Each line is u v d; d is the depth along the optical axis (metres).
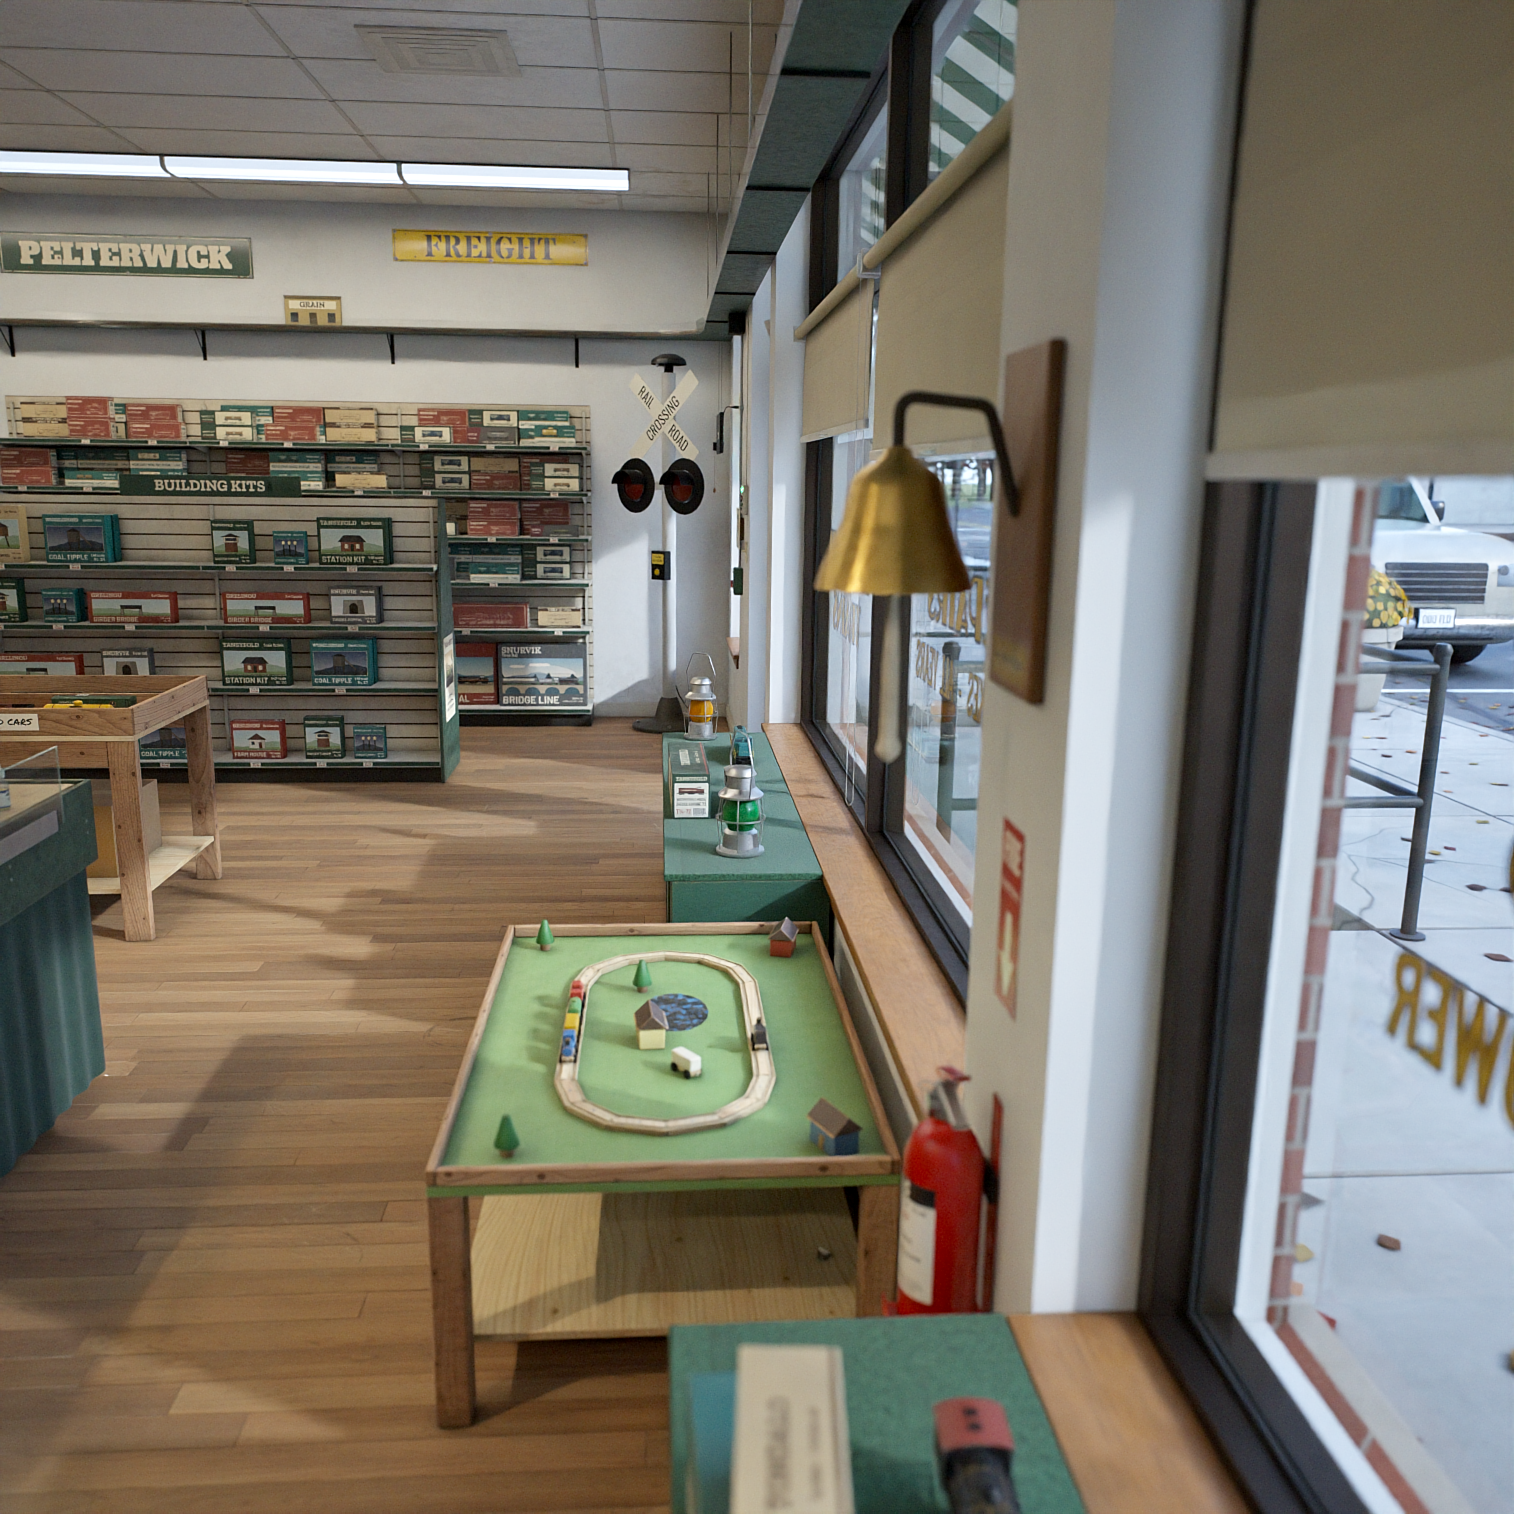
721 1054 2.636
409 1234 2.794
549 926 3.286
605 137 6.431
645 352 8.372
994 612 1.726
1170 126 1.345
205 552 6.786
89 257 8.011
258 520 6.779
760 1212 2.646
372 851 5.616
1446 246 0.948
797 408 5.262
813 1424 1.038
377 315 8.207
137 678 5.034
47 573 6.751
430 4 4.641
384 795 6.595
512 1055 2.619
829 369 4.383
